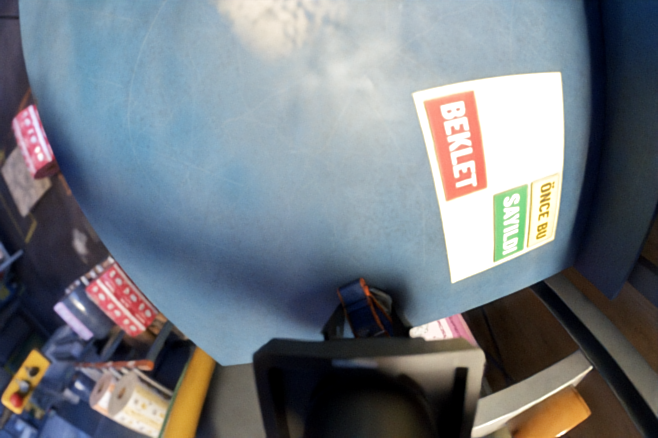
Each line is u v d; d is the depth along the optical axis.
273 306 0.183
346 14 0.080
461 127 0.121
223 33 0.073
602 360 0.172
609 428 0.189
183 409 0.640
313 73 0.097
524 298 0.463
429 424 0.064
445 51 0.096
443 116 0.117
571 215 0.176
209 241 0.140
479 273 0.197
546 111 0.119
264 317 0.190
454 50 0.096
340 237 0.155
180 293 0.162
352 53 0.093
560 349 0.343
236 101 0.097
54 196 0.677
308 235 0.151
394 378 0.080
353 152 0.125
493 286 0.211
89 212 0.102
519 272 0.207
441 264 0.183
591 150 0.139
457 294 0.208
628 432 0.148
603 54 0.089
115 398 0.577
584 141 0.134
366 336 0.161
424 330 0.326
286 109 0.105
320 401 0.076
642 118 0.085
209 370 0.881
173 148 0.101
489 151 0.133
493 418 0.180
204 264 0.150
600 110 0.117
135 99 0.077
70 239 0.882
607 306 0.221
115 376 0.730
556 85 0.107
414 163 0.133
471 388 0.080
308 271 0.167
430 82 0.106
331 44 0.089
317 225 0.148
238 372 1.222
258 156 0.117
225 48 0.078
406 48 0.094
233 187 0.124
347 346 0.092
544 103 0.115
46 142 0.398
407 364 0.081
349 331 0.215
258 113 0.103
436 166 0.136
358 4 0.077
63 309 0.744
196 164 0.110
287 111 0.106
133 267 0.138
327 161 0.126
